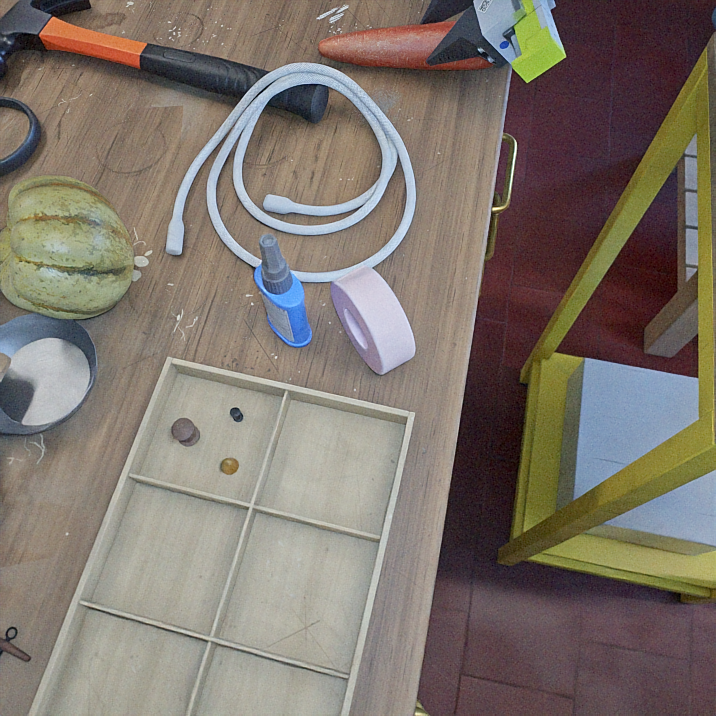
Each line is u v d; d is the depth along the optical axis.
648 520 0.948
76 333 0.444
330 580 0.380
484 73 0.550
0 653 0.365
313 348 0.446
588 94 1.629
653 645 1.105
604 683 1.082
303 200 0.498
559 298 1.388
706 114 0.546
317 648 0.365
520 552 0.985
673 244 1.440
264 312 0.458
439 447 0.416
